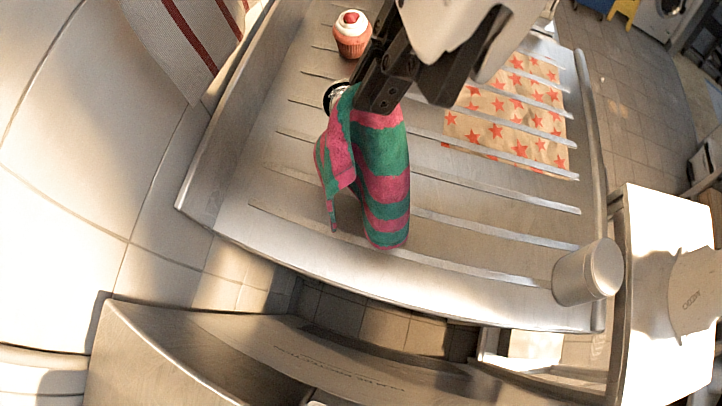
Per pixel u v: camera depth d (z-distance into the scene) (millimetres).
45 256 158
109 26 214
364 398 314
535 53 573
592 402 308
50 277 161
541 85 533
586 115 495
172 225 366
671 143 1385
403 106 518
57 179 176
